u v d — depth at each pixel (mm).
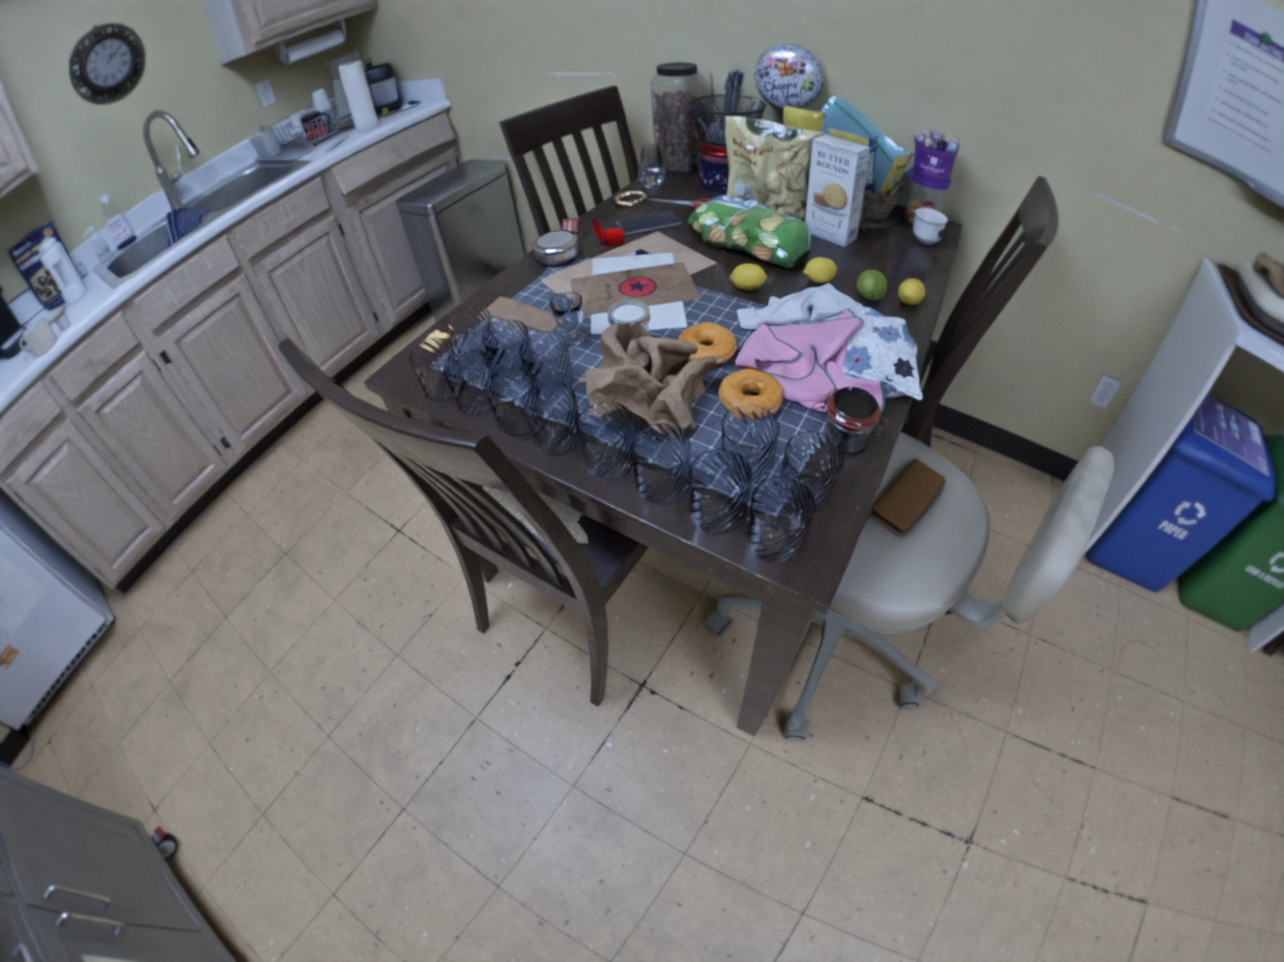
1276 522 865
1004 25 916
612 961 924
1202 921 625
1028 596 622
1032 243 911
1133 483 1128
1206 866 722
